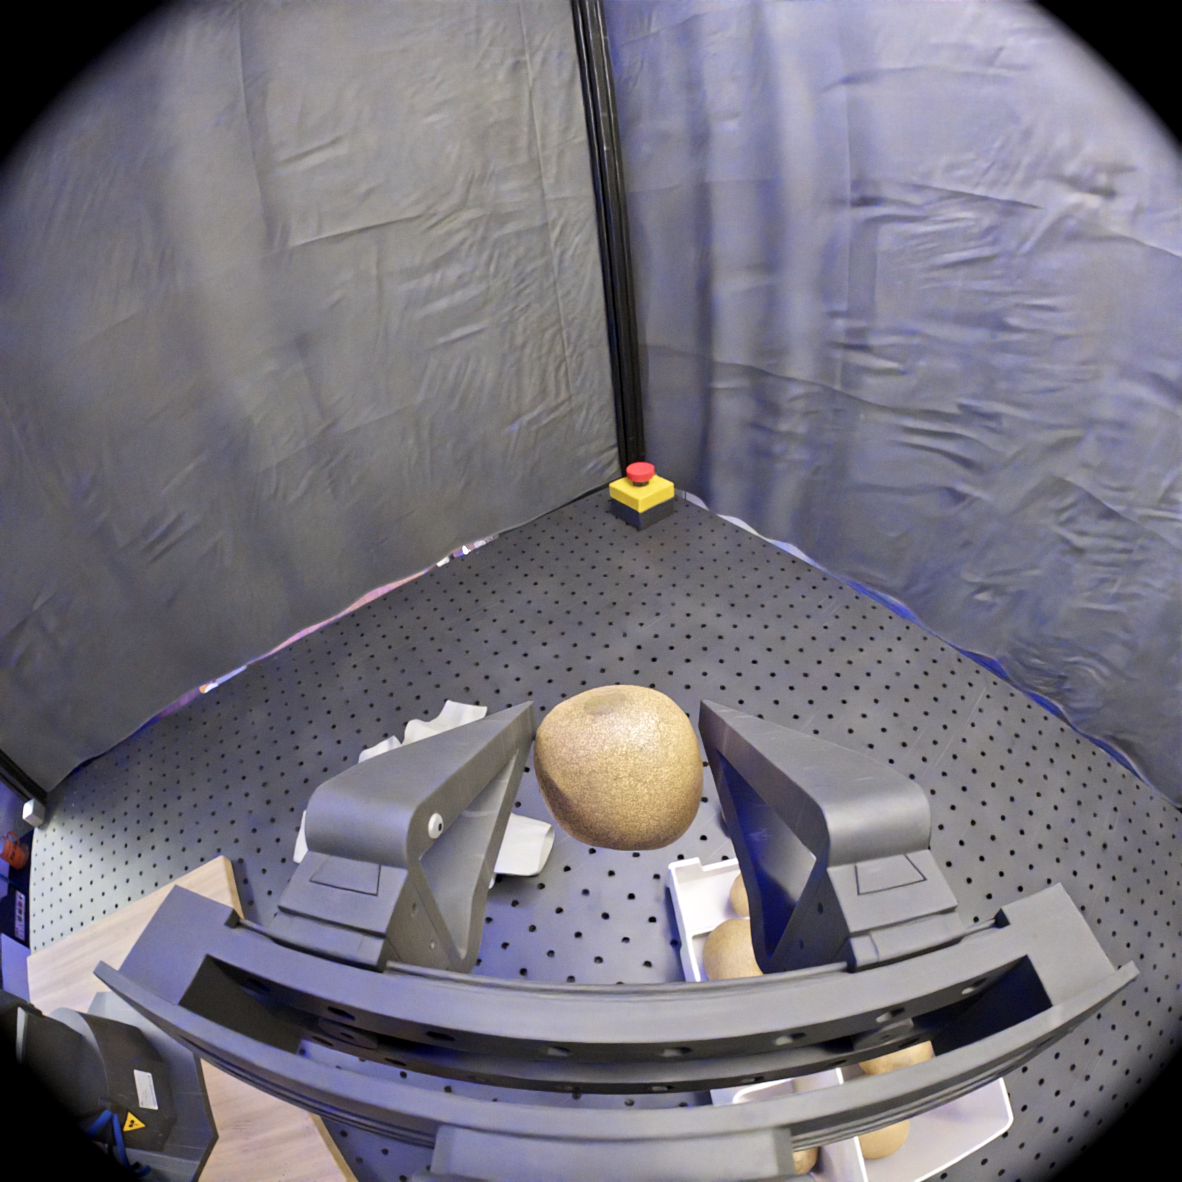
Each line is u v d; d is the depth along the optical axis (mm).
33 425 268
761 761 92
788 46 256
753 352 543
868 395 442
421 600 639
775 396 542
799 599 567
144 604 448
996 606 419
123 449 359
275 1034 52
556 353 651
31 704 357
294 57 235
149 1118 107
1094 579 306
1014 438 328
